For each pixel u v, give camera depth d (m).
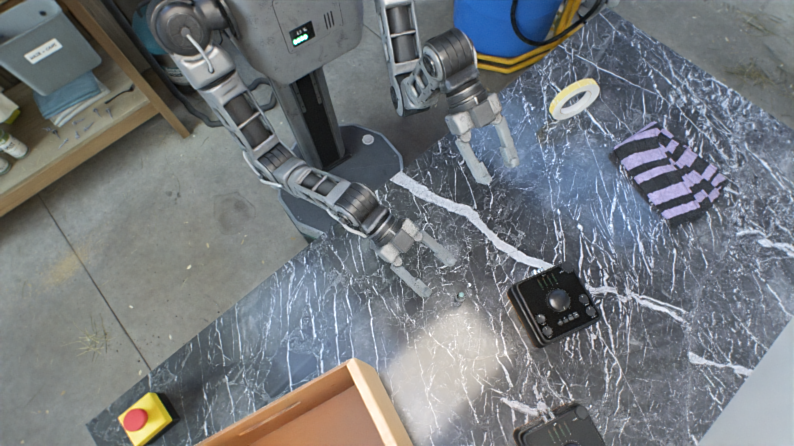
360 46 2.203
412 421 0.793
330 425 0.789
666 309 0.863
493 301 0.877
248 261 1.764
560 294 0.808
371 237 0.761
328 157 1.563
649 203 0.955
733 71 2.098
